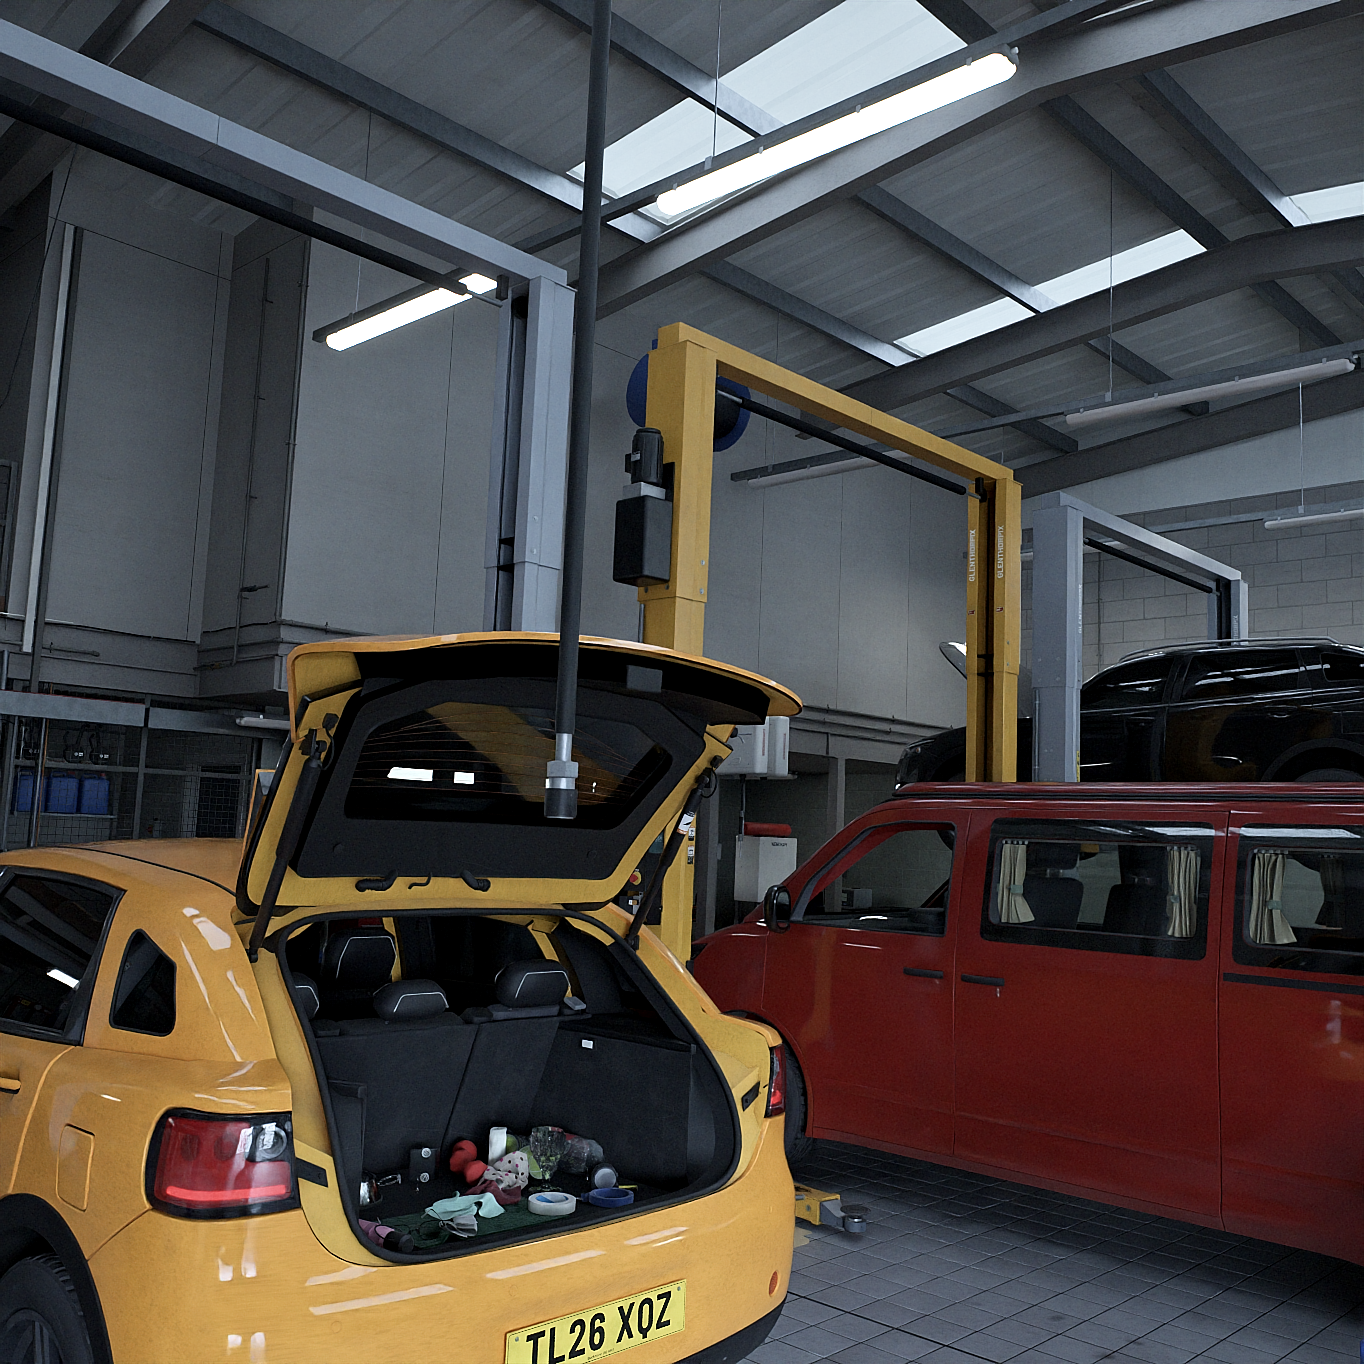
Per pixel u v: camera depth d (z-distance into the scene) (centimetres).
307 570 882.9
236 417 943.6
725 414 990.0
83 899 326.6
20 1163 278.8
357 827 303.8
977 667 868.1
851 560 1329.6
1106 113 866.4
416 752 1047.5
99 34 728.4
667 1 748.2
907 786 636.6
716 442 1012.7
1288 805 500.0
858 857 641.1
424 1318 253.0
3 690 834.5
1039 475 1468.0
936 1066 576.8
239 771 1016.3
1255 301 1139.9
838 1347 426.7
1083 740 971.8
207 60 784.5
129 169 887.9
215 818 1033.8
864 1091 601.2
